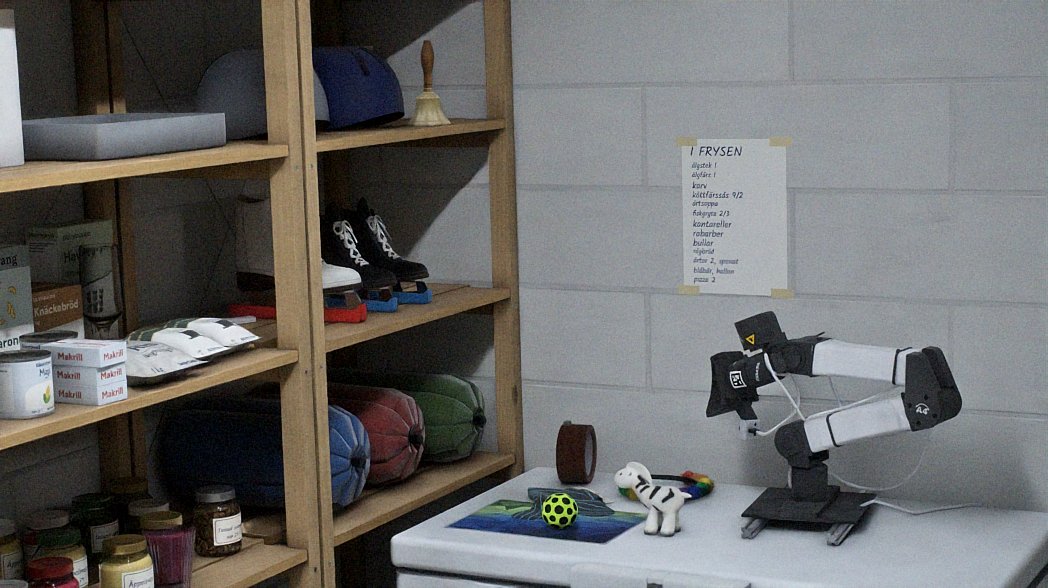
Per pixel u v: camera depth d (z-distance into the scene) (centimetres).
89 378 271.5
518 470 387.2
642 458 378.0
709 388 369.2
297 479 318.5
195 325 311.5
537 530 330.3
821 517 323.3
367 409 354.4
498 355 384.8
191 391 289.3
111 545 285.5
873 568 302.2
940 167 342.3
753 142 357.6
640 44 365.8
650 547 317.9
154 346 290.4
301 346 315.0
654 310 372.2
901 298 349.0
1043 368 338.9
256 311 350.2
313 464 319.7
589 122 373.1
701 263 365.9
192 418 345.4
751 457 367.1
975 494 347.8
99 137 280.5
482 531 331.1
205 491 317.9
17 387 263.0
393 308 353.4
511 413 385.3
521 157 381.1
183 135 297.7
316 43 395.0
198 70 359.8
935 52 339.9
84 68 327.1
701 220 364.7
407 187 394.3
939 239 344.2
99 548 313.7
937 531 322.7
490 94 377.3
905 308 348.9
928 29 339.9
